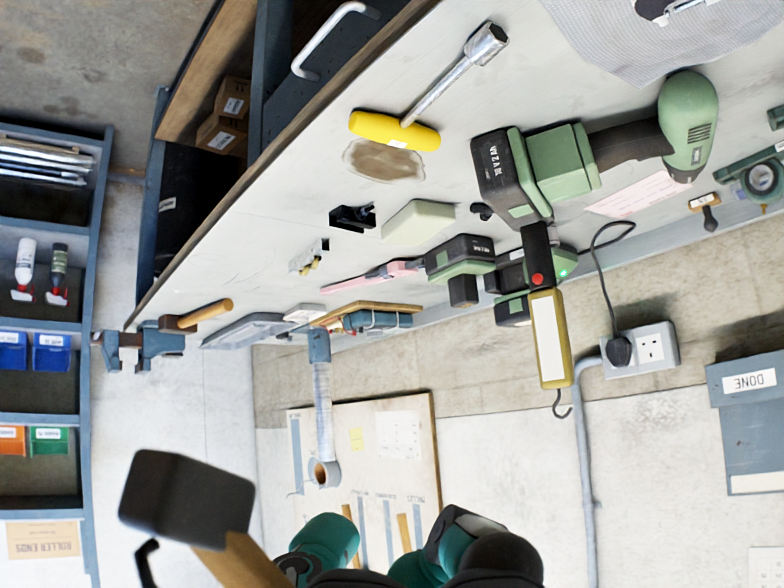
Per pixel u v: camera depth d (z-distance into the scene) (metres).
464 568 0.124
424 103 0.424
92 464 1.723
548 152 0.487
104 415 1.812
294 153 0.517
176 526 0.081
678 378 0.804
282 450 1.987
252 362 2.307
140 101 1.639
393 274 0.915
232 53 1.198
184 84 1.287
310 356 1.433
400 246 0.841
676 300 0.824
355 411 1.562
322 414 1.386
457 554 0.133
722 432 0.720
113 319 1.941
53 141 1.581
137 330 1.268
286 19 0.759
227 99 1.302
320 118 0.459
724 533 0.685
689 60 0.383
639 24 0.343
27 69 1.330
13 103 1.472
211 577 1.883
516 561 0.117
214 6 1.271
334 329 1.386
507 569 0.116
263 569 0.093
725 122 0.490
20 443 1.461
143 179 2.174
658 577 0.763
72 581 1.520
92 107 1.611
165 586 1.747
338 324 1.328
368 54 0.403
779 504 0.620
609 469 0.889
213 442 2.084
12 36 1.174
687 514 0.746
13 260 1.698
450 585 0.114
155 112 1.565
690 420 0.774
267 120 0.657
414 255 0.894
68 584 1.506
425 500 1.266
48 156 1.579
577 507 0.932
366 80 0.410
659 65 0.394
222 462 2.083
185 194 1.789
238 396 2.223
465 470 1.192
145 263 1.415
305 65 0.580
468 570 0.117
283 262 0.867
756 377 0.649
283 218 0.682
